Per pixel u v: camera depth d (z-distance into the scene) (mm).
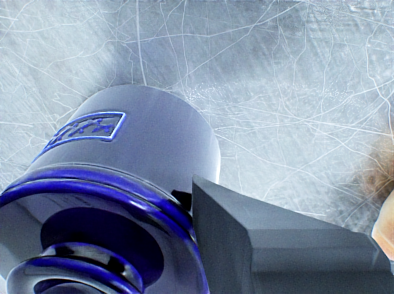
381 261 78
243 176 224
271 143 208
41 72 204
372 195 218
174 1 172
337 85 183
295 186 223
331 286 75
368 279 77
